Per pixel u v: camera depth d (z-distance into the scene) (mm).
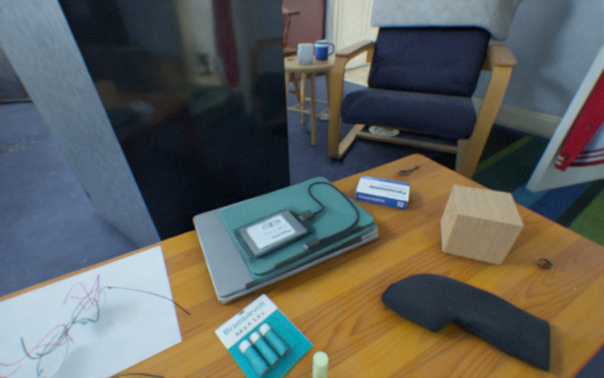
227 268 470
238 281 448
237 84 875
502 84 1053
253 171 1076
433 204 626
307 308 429
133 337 399
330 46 2946
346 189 681
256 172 1092
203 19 718
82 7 524
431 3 1422
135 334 402
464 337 388
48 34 595
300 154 1657
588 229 1090
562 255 500
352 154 1641
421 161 782
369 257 507
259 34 879
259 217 543
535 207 1193
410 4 1466
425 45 1528
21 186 1449
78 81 621
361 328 402
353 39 3181
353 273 480
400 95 1331
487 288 450
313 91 1594
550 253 505
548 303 426
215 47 772
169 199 815
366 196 629
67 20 513
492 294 419
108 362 373
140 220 868
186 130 785
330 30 2870
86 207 1291
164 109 714
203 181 895
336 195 595
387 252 516
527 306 423
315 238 483
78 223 1201
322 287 459
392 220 587
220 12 749
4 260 1041
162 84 689
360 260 502
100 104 609
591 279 458
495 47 1309
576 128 1062
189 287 465
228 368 363
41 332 408
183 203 860
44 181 1483
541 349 358
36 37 646
